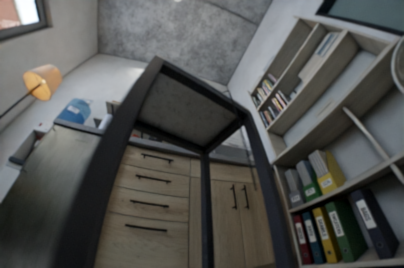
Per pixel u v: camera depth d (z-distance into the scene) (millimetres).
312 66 952
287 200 850
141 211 628
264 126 1370
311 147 882
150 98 567
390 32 439
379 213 382
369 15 604
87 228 112
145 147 872
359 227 487
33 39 940
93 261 258
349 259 362
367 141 592
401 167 390
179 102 588
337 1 856
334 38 723
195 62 2856
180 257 542
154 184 748
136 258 476
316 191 676
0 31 609
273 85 1394
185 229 643
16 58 825
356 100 551
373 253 333
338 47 668
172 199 729
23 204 364
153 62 391
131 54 2618
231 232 702
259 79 1594
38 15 925
